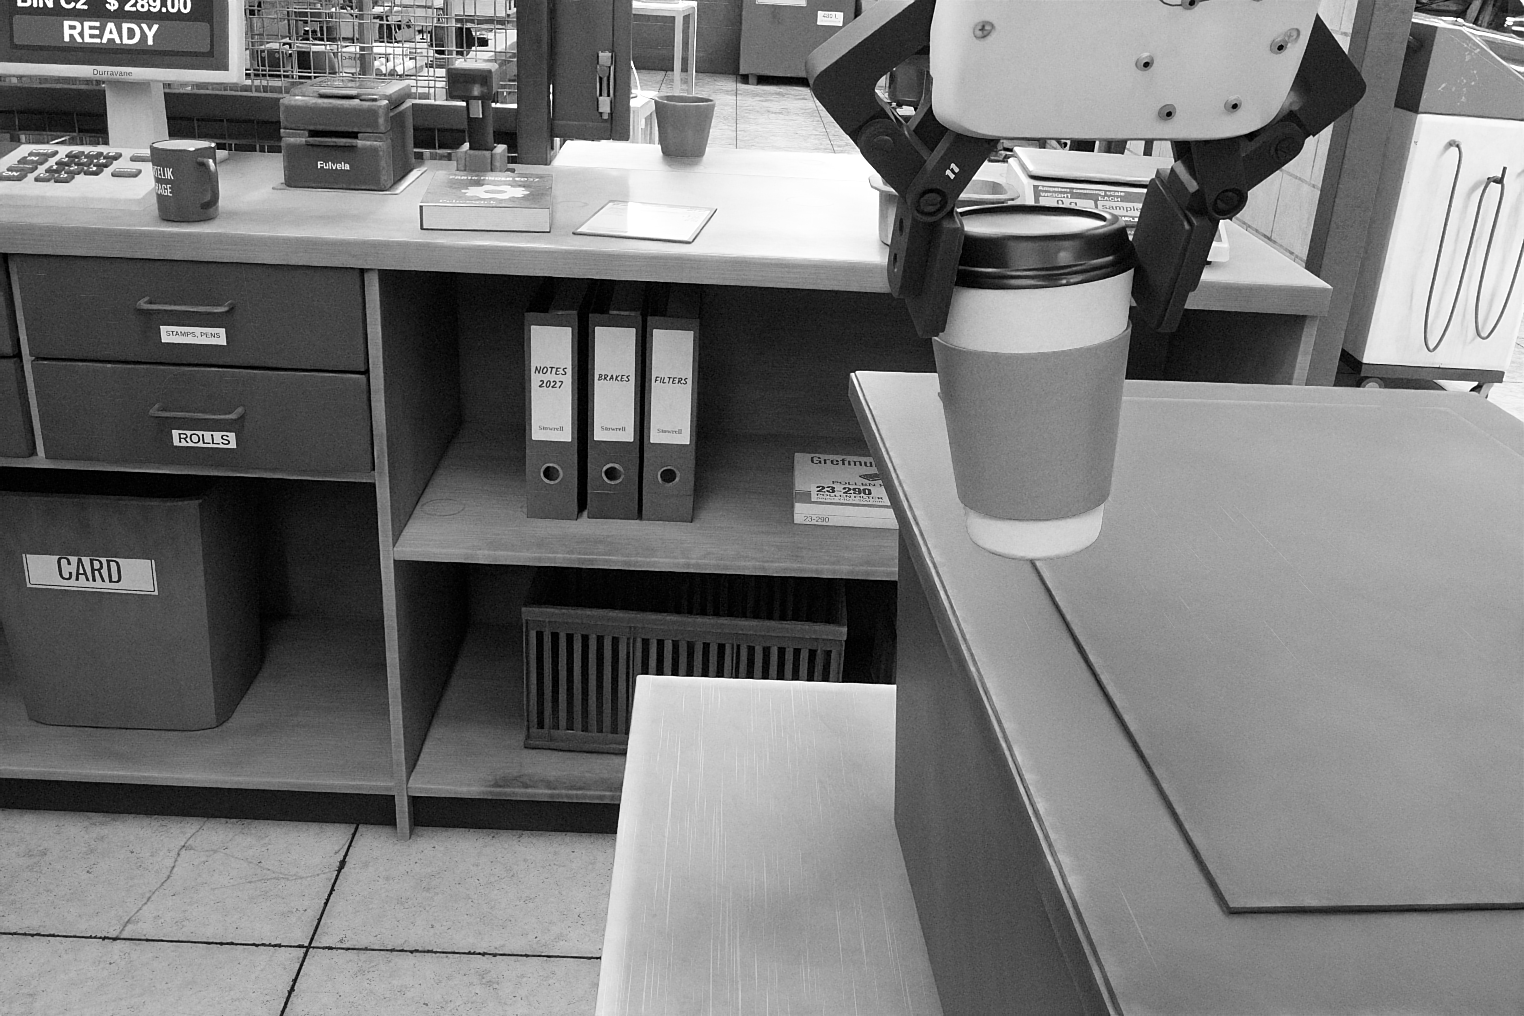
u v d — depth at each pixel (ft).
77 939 6.299
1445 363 14.561
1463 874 1.173
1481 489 2.018
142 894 6.610
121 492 7.701
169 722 7.292
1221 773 1.298
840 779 2.671
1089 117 1.195
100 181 6.223
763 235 6.252
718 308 7.851
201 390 6.094
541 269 5.888
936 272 1.306
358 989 6.128
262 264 5.880
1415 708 1.427
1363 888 1.149
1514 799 1.281
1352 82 1.267
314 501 8.271
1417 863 1.184
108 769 6.977
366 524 8.336
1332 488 1.988
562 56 7.550
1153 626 1.565
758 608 8.604
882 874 2.414
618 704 7.256
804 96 35.935
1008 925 1.627
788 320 7.886
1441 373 14.639
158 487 7.696
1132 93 1.181
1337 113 1.288
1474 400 2.445
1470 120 13.577
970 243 1.353
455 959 6.340
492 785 7.053
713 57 39.456
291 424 6.164
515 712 7.692
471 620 8.603
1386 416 2.306
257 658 7.859
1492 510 1.945
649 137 16.025
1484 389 14.828
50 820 7.080
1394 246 14.057
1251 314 6.745
